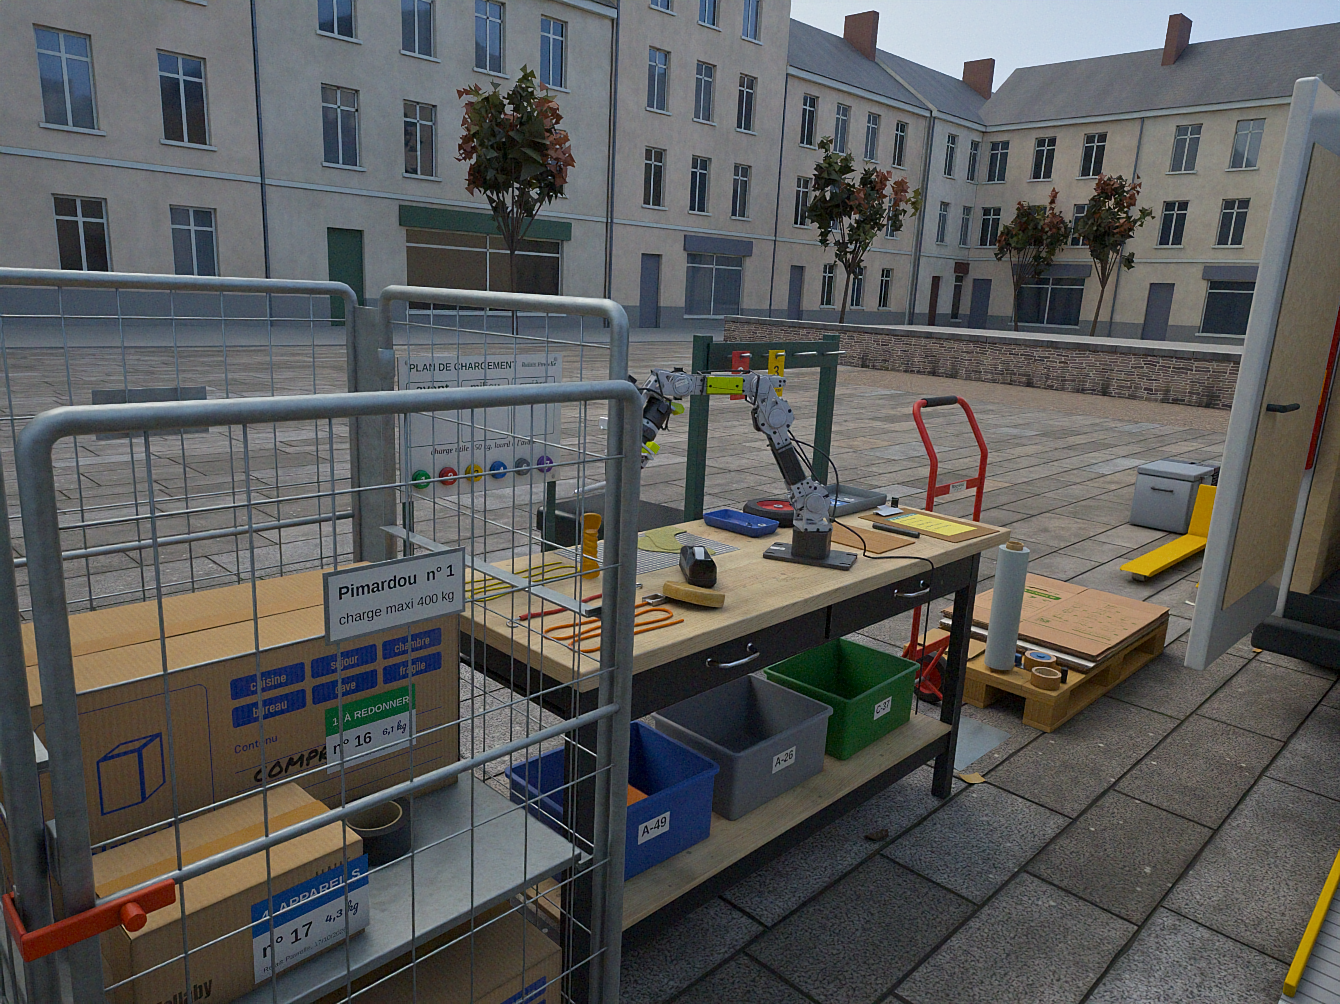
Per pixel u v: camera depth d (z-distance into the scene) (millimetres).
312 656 1340
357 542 1816
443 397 998
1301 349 2798
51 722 794
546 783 2130
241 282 1571
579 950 1755
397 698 1454
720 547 2317
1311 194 2524
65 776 807
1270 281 2495
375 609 996
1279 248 2472
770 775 2279
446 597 1058
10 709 797
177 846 899
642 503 3861
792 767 2345
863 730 2564
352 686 1395
